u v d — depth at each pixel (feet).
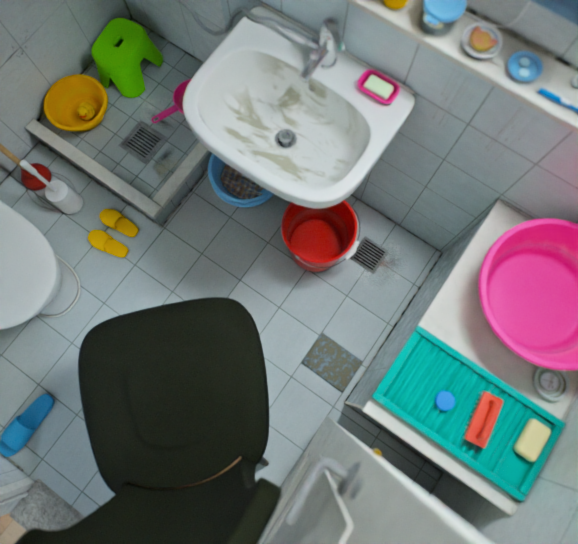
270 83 4.576
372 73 4.139
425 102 4.168
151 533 3.571
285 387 6.106
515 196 4.514
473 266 4.519
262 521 3.031
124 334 4.711
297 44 4.265
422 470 5.865
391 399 4.190
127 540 3.470
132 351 4.683
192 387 4.576
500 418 4.132
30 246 4.972
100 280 6.447
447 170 4.828
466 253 4.550
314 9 4.032
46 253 4.975
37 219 6.656
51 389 6.107
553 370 4.254
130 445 4.474
